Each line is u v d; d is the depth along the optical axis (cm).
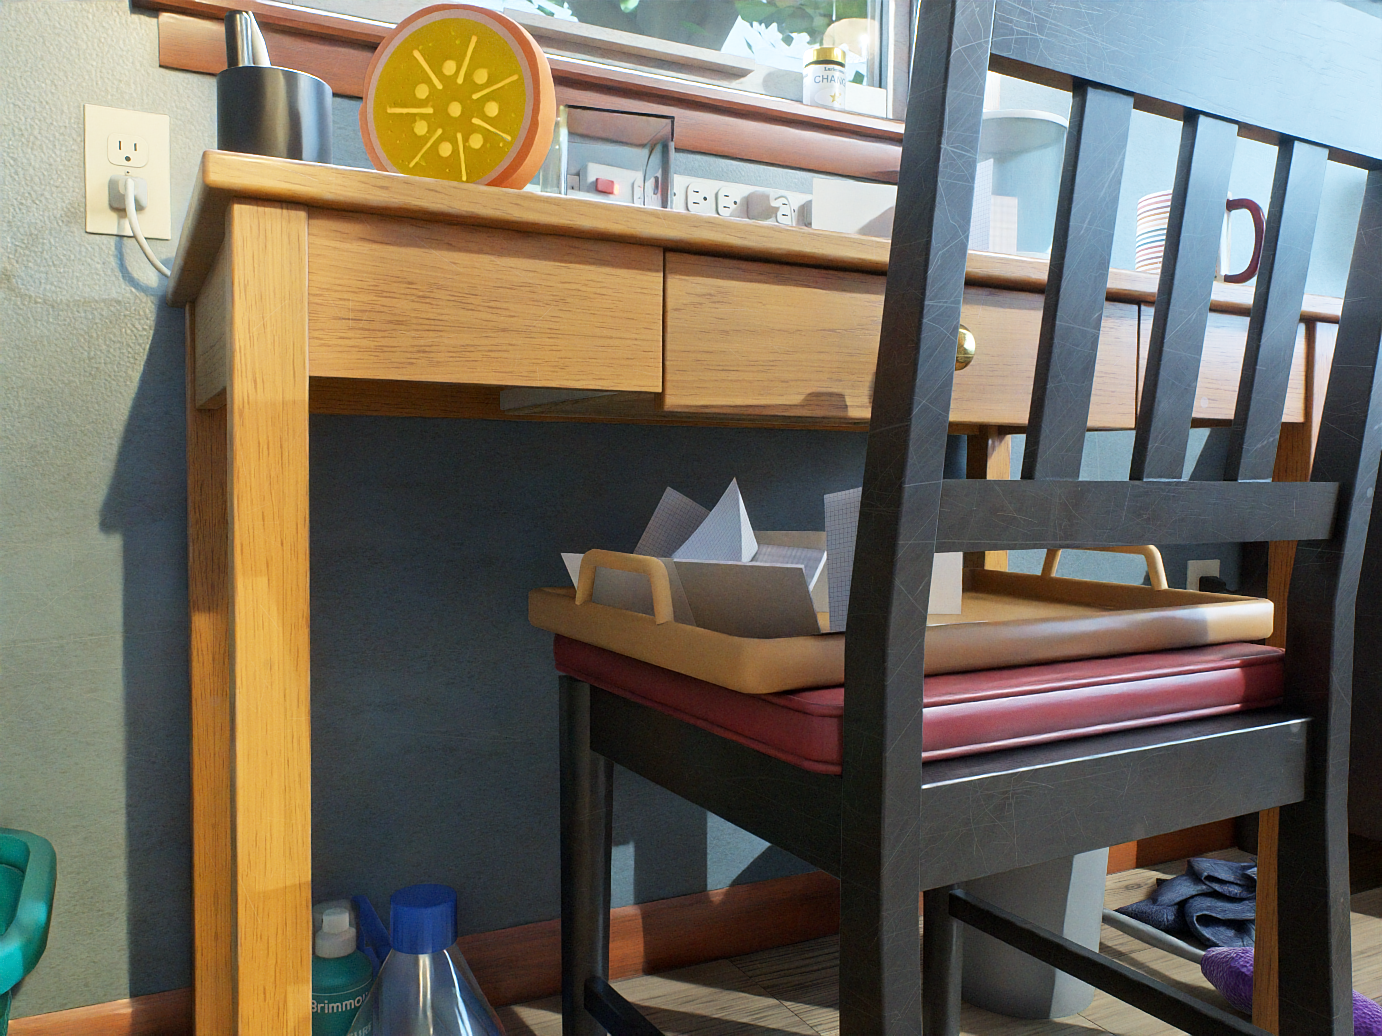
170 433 103.7
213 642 100.3
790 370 77.1
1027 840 61.4
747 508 132.6
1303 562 75.4
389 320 64.5
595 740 85.3
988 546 57.7
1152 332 62.6
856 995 56.8
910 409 52.7
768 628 75.0
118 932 103.7
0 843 93.6
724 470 130.9
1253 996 108.5
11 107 96.8
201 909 100.9
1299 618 75.7
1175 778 67.7
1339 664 74.3
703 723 68.4
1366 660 154.9
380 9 117.2
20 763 99.5
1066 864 116.9
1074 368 58.9
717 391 74.5
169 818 105.3
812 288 77.6
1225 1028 81.5
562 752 88.0
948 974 107.1
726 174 129.1
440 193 63.4
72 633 100.8
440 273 65.7
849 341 79.2
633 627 70.8
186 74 102.9
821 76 135.5
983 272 81.9
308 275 62.3
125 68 100.6
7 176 96.9
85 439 100.6
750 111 128.0
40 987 101.0
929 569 54.9
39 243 98.2
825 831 60.2
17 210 97.3
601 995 84.6
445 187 63.5
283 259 61.1
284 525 61.8
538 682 121.5
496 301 67.3
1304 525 71.6
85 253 99.9
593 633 76.0
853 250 76.5
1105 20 54.8
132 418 102.2
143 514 103.0
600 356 70.6
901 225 53.0
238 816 61.4
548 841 123.0
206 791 100.6
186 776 105.8
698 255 73.5
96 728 102.1
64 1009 101.9
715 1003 121.5
